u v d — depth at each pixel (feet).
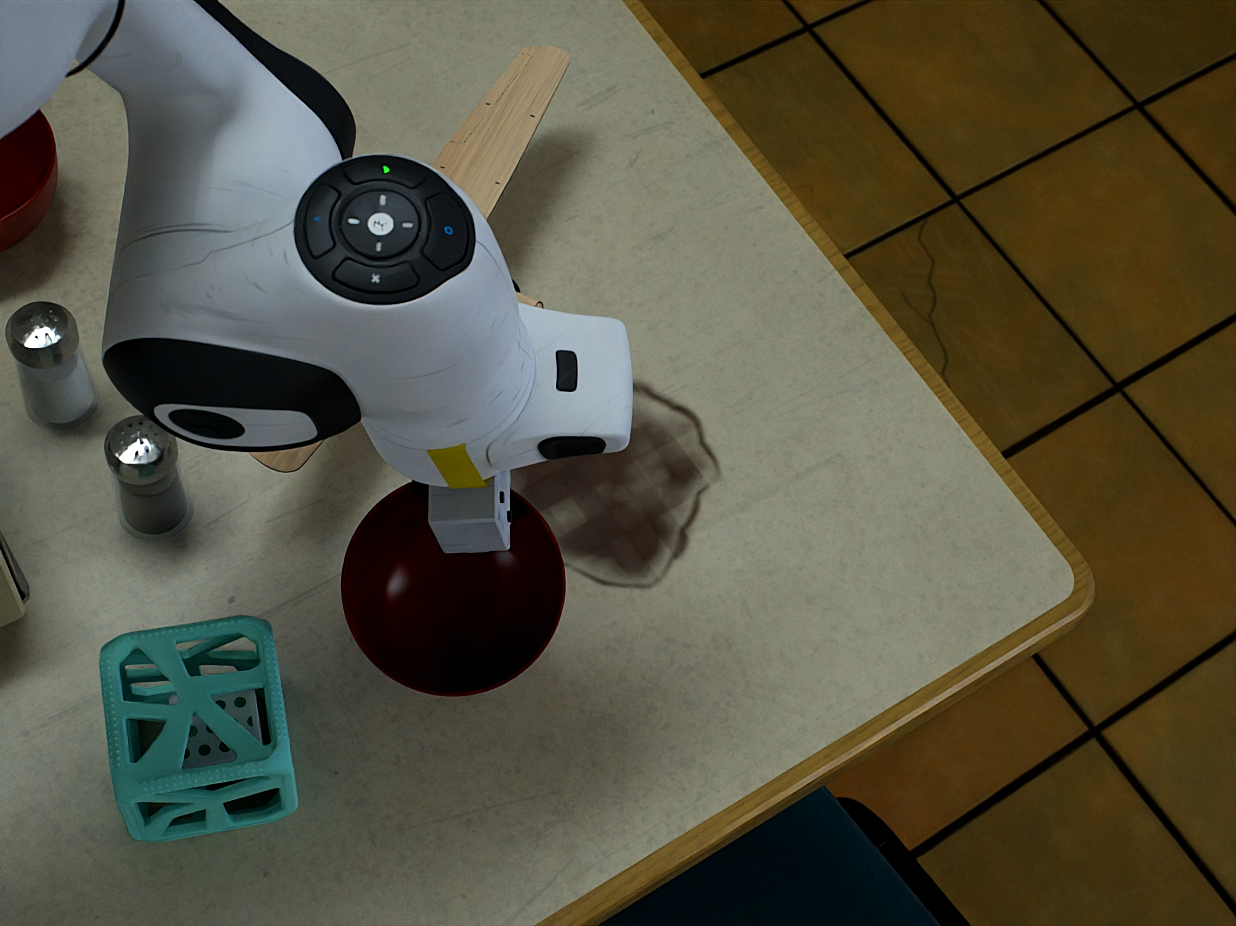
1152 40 7.932
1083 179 7.512
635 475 3.767
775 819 4.501
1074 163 7.546
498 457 2.809
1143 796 6.263
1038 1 7.960
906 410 3.931
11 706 3.370
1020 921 5.990
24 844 3.256
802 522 3.769
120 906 3.227
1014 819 6.155
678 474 3.782
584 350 2.856
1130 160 7.593
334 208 2.422
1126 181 7.537
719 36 7.617
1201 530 6.789
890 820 6.097
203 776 3.056
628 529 3.707
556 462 3.758
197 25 2.455
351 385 2.563
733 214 4.117
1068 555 3.817
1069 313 7.180
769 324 3.989
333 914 3.269
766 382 3.918
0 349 3.715
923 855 6.054
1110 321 7.188
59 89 4.037
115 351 2.534
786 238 4.105
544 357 2.835
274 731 3.108
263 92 2.608
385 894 3.298
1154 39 7.936
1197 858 6.181
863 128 7.486
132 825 3.163
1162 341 7.175
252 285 2.444
